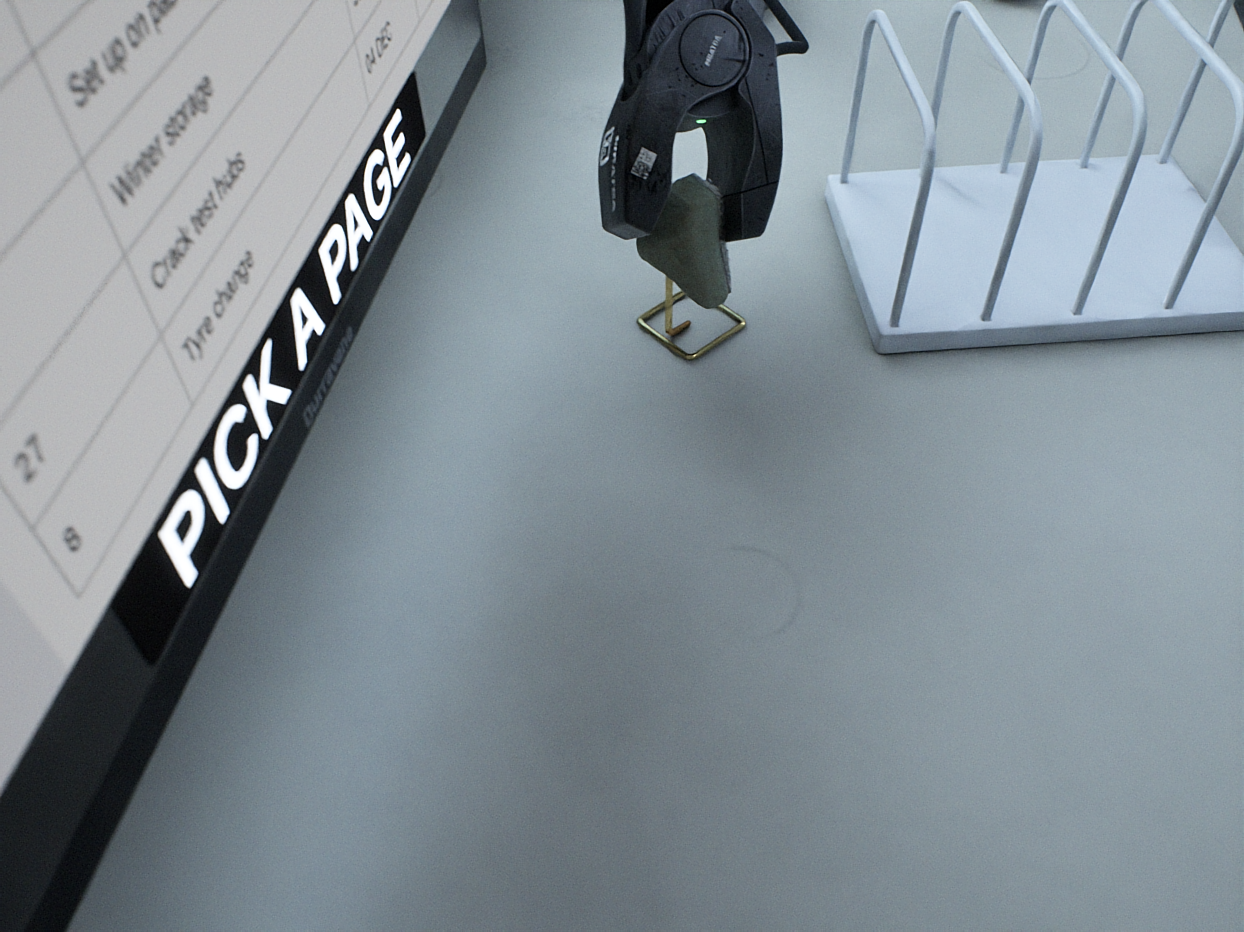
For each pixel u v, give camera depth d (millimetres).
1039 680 534
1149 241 729
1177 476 618
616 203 617
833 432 647
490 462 639
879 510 607
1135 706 524
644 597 573
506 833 491
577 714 529
